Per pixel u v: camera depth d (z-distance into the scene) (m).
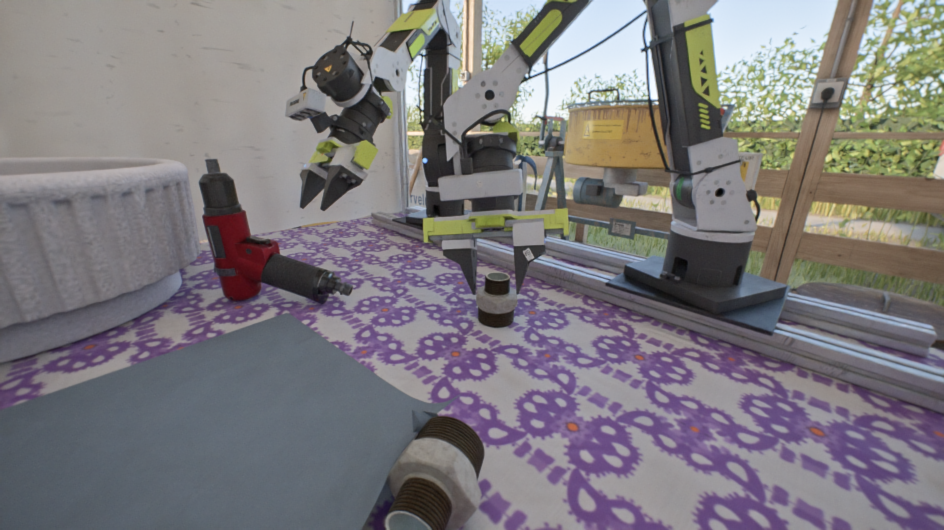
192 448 0.269
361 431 0.287
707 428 0.297
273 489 0.239
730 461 0.267
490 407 0.316
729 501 0.237
